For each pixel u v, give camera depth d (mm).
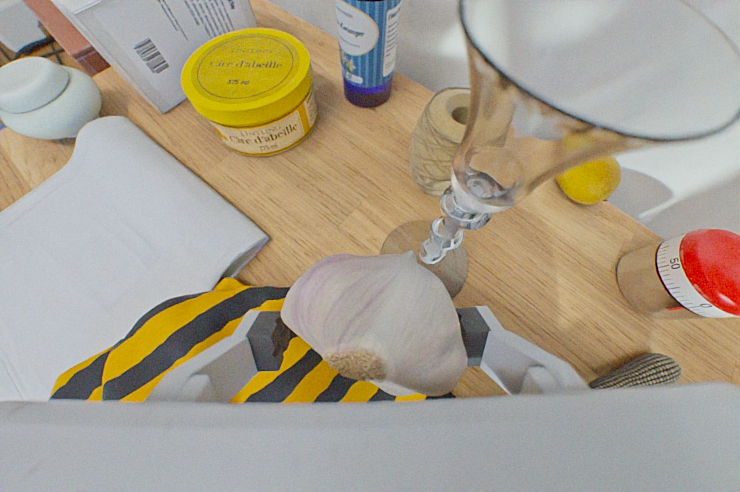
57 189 217
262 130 209
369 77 229
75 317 179
